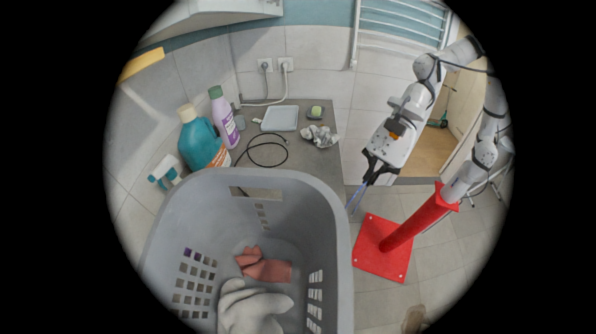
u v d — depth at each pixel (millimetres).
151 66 300
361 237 1243
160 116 384
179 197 249
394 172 346
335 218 223
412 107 287
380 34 654
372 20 604
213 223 324
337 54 782
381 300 874
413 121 322
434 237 1178
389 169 350
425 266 1007
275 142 692
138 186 305
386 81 866
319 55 792
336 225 215
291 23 667
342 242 198
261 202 318
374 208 1444
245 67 843
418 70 321
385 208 1438
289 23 667
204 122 454
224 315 204
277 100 976
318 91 952
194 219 280
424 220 688
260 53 786
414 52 707
